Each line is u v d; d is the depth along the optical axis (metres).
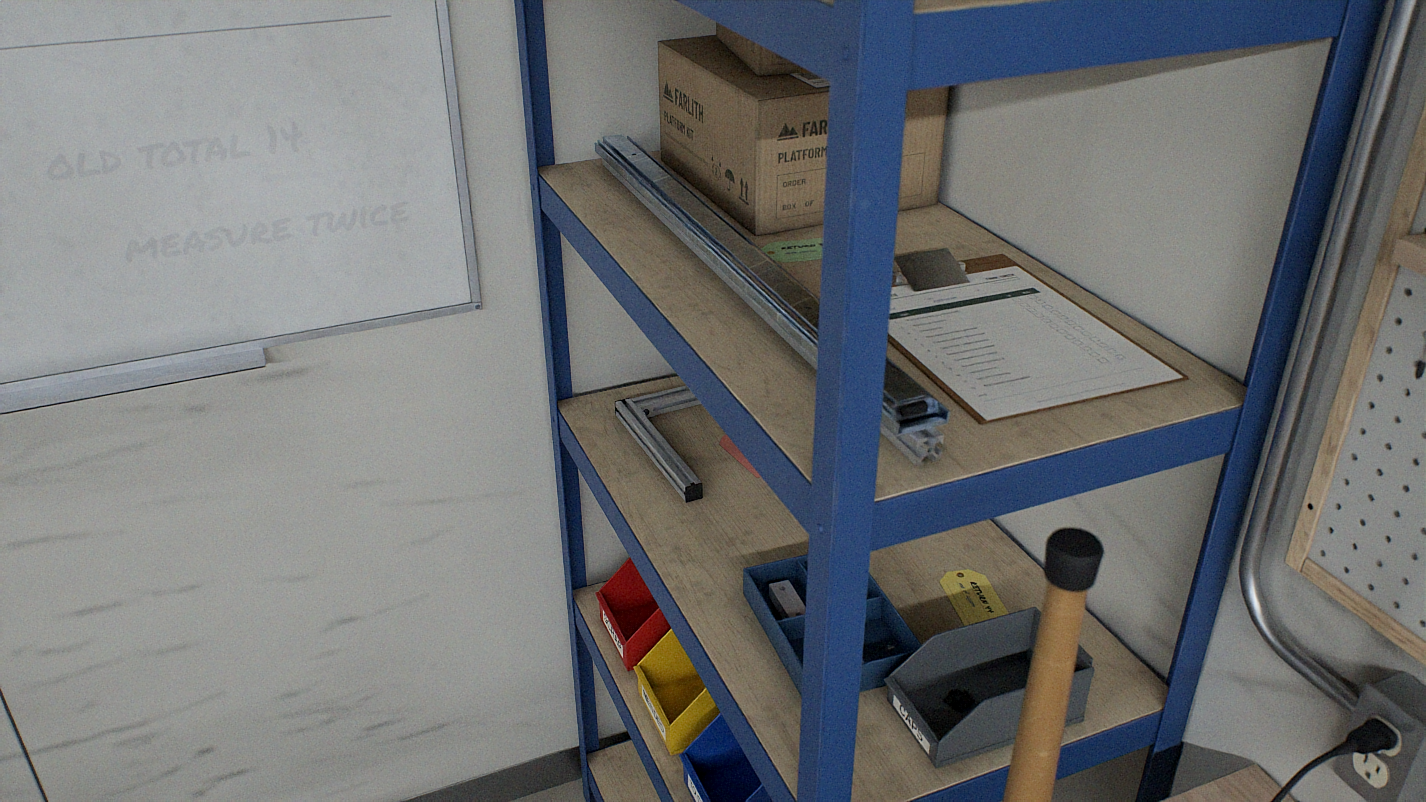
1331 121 0.933
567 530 1.922
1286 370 1.064
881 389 0.877
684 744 1.700
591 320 1.856
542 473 1.956
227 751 1.967
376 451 1.814
